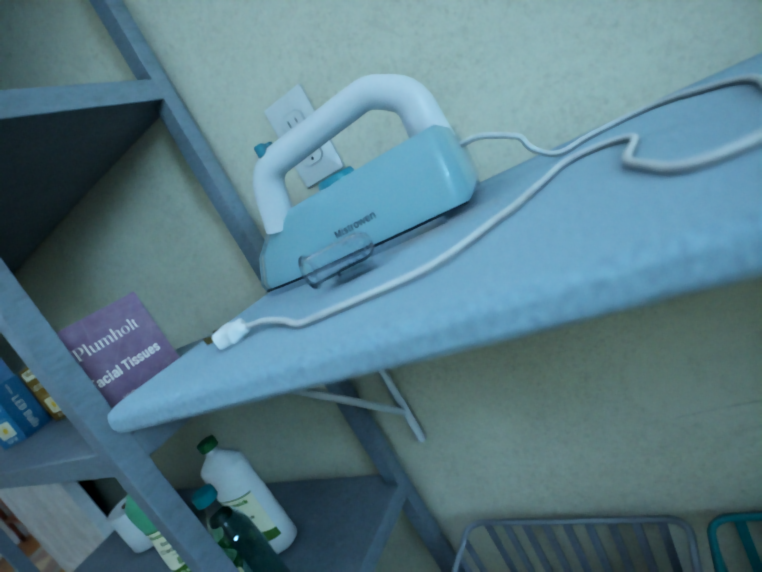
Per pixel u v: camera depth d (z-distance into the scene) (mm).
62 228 892
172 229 755
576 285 153
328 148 560
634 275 142
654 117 328
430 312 189
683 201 157
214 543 465
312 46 514
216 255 739
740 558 585
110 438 416
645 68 396
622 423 568
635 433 567
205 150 614
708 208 142
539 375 588
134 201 763
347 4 477
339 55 506
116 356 498
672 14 371
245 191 652
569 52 415
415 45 468
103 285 921
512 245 215
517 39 428
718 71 376
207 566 452
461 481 740
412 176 366
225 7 536
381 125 523
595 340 534
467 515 773
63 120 489
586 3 393
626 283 144
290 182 613
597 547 635
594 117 431
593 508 651
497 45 437
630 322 506
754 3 346
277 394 251
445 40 454
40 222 789
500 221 271
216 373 292
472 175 387
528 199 289
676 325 486
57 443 601
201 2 546
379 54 488
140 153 706
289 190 619
